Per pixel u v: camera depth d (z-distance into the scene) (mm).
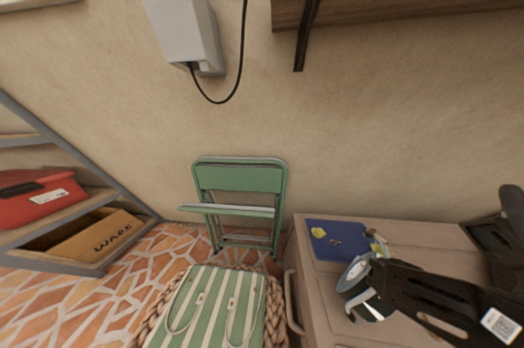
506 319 78
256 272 397
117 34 265
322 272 288
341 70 266
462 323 88
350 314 204
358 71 264
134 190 724
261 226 887
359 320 217
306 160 441
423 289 99
